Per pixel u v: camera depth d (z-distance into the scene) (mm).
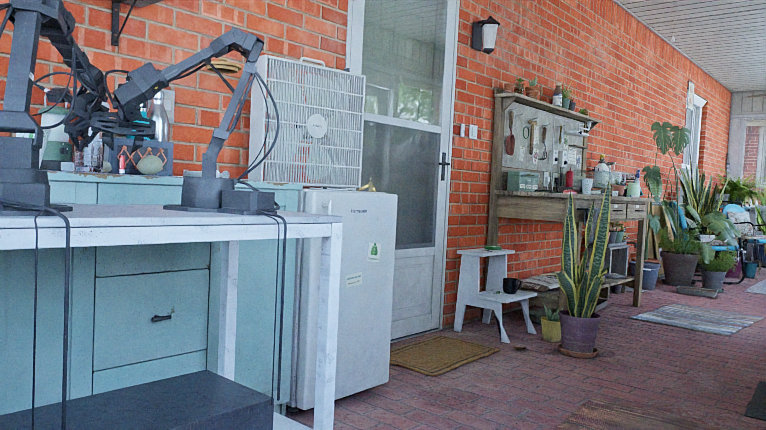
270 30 2540
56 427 1262
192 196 1430
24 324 1477
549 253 4810
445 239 3658
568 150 4862
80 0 1947
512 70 4151
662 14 5849
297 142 2386
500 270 3852
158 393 1488
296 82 2370
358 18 2949
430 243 3562
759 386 2830
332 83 2484
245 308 1989
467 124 3759
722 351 3494
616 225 5481
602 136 5515
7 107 1158
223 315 1801
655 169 6025
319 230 1459
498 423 2239
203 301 1854
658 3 5530
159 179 1703
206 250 1850
